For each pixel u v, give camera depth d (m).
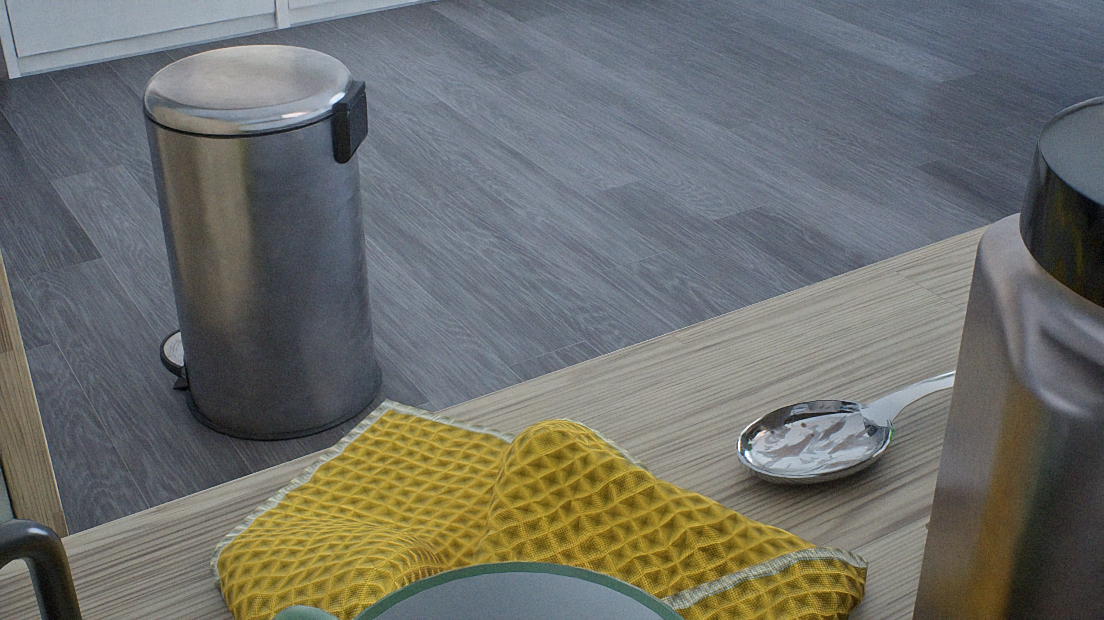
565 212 2.684
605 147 2.964
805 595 0.385
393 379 2.162
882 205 2.704
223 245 1.861
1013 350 0.277
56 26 3.357
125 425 2.055
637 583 0.402
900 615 0.407
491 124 3.081
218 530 0.443
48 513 1.275
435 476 0.462
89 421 2.065
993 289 0.300
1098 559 0.271
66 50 3.416
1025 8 3.797
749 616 0.384
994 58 3.443
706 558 0.403
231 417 2.017
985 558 0.292
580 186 2.789
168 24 3.504
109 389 2.141
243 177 1.807
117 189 2.789
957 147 2.953
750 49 3.512
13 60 3.339
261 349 1.944
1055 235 0.271
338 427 2.048
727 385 0.516
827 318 0.559
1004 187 2.774
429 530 0.433
